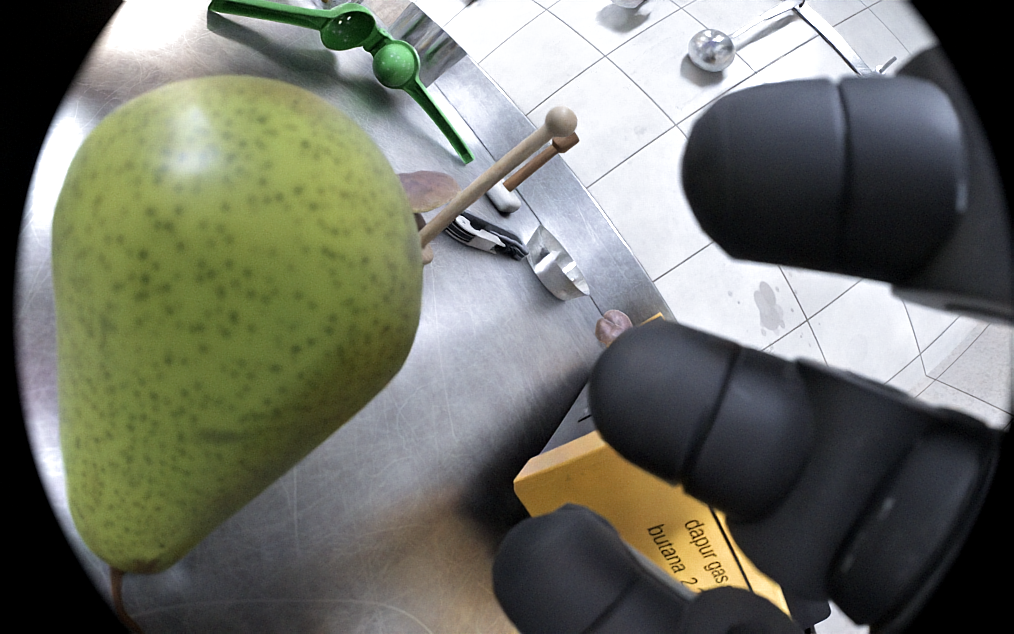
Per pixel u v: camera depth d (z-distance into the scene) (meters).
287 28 0.192
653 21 0.431
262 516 0.055
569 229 0.535
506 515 0.121
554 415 0.205
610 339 0.402
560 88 0.523
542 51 0.524
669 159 0.470
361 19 0.240
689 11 0.399
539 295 0.319
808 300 0.403
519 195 0.553
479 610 0.082
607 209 0.523
